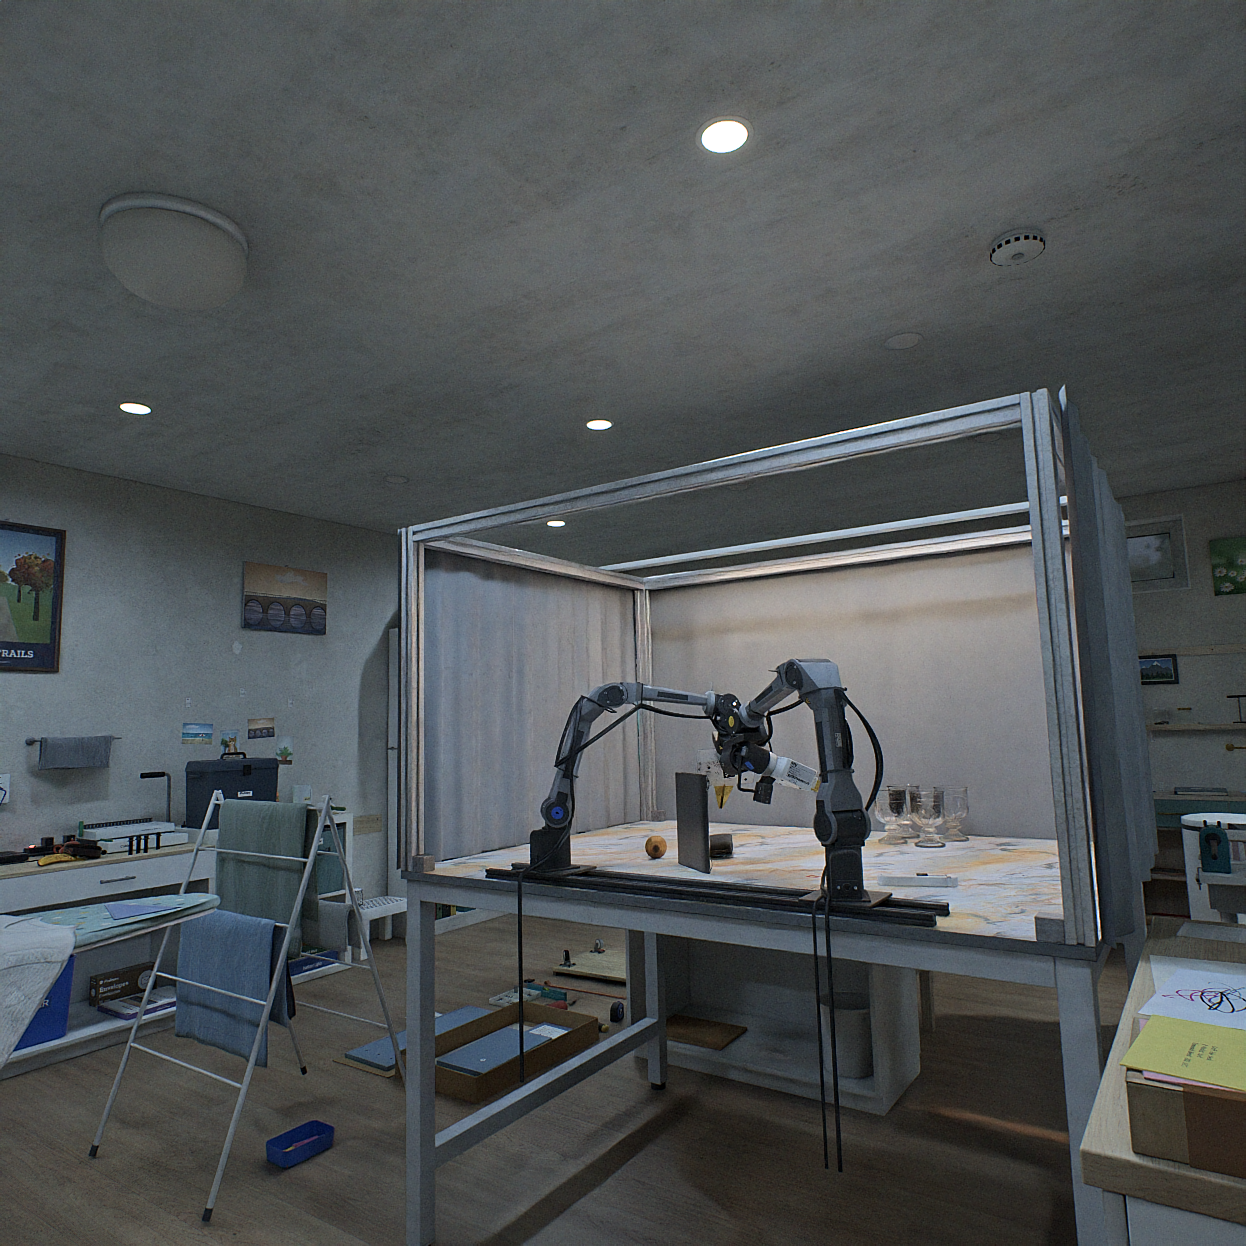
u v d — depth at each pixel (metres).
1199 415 3.534
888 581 2.594
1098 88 1.654
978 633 2.429
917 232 2.133
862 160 1.851
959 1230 2.002
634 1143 2.455
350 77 1.576
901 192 1.968
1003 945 1.305
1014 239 2.130
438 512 4.804
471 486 4.298
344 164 1.818
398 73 1.569
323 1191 2.244
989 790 2.382
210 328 2.541
